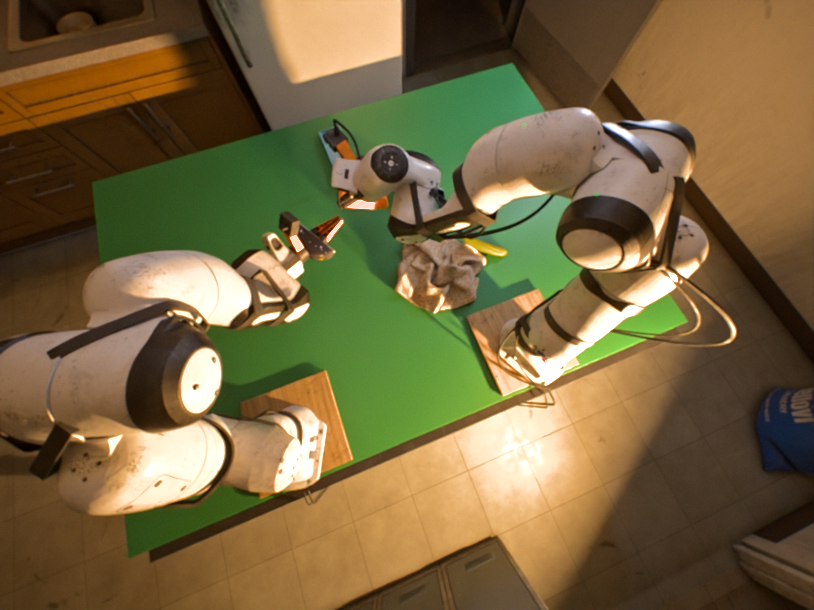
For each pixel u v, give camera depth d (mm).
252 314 500
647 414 1618
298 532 1449
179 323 333
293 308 619
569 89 2141
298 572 1403
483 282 1055
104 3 1361
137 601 1367
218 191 1159
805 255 1586
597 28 1810
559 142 362
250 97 1701
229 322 495
